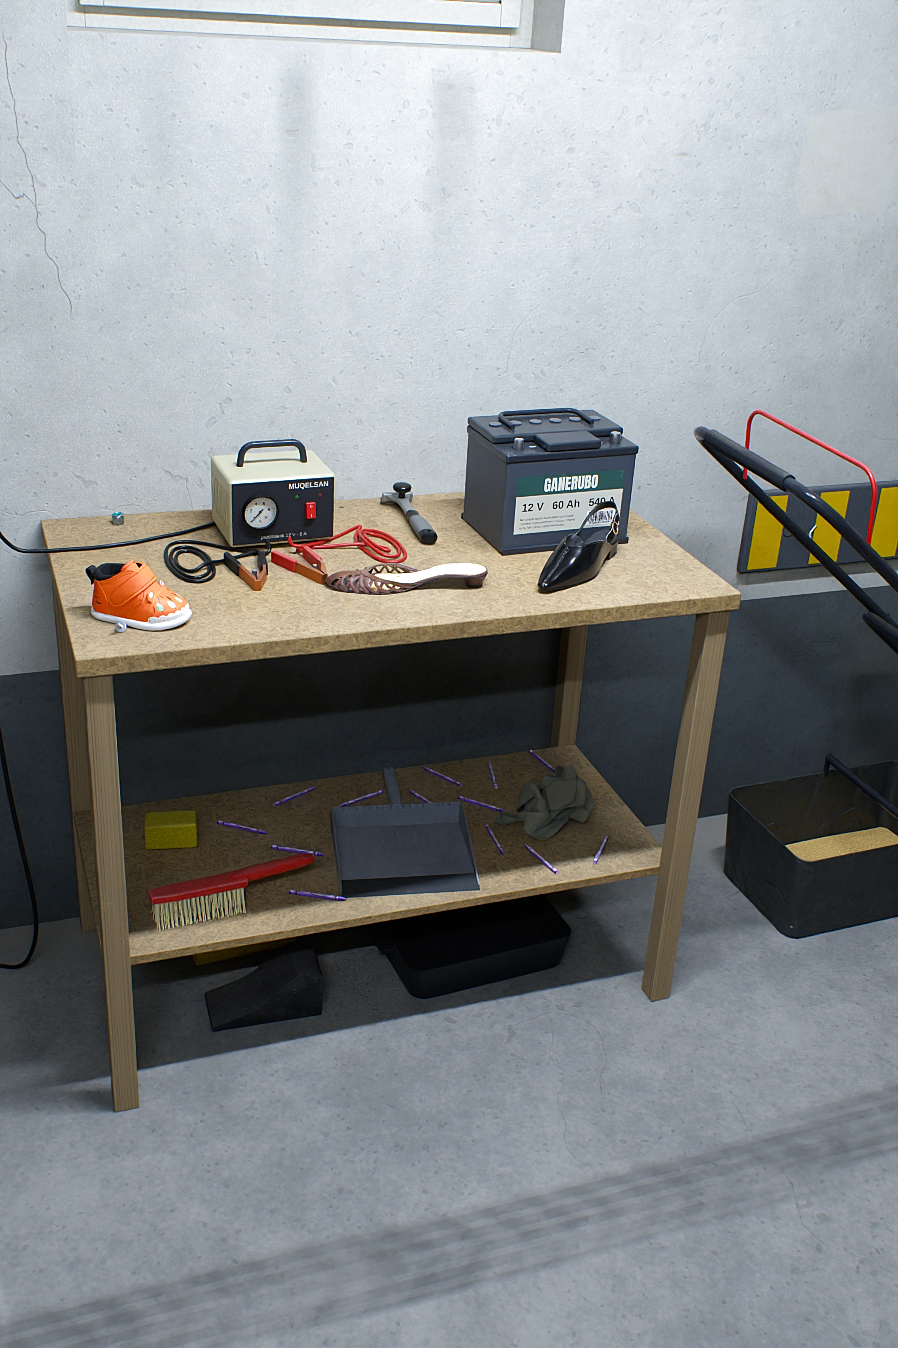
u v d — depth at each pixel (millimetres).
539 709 2881
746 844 2861
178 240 2221
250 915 2299
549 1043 2467
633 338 2576
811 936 2795
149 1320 1921
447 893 2385
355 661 2678
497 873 2447
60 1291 1956
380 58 2205
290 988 2451
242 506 2220
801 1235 2115
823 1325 1974
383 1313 1951
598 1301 1988
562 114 2344
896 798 3085
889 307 2739
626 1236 2095
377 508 2482
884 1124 2335
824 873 2711
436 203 2338
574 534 2279
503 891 2399
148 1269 1996
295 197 2254
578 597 2166
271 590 2125
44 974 2562
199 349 2310
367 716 2744
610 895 2883
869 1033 2540
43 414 2270
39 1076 2327
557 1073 2400
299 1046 2426
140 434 2339
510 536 2302
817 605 3014
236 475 2221
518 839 2549
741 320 2638
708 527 2824
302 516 2267
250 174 2215
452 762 2789
